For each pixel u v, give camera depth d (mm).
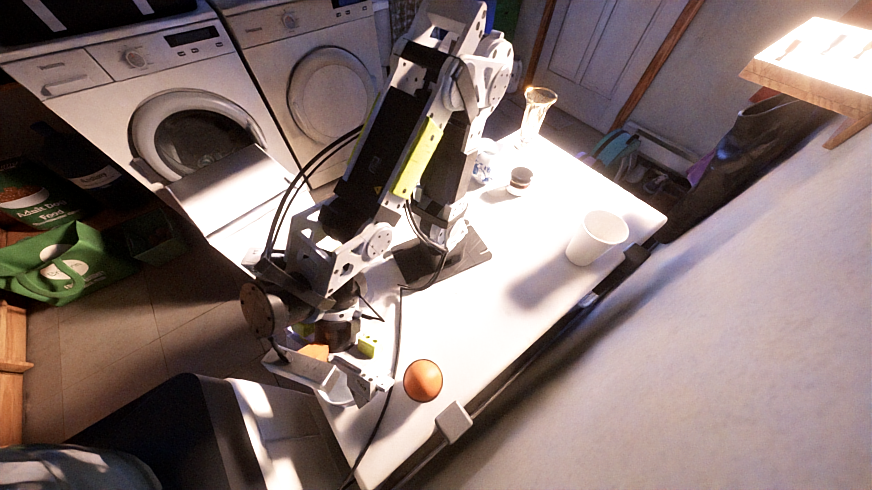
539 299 575
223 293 1499
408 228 673
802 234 289
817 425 120
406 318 552
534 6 2168
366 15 1373
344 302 343
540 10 2148
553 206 712
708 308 306
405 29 1606
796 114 720
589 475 210
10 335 1318
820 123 872
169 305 1461
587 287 591
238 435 382
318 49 1358
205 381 387
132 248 1505
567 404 388
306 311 293
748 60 1473
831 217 274
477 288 588
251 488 346
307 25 1258
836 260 208
